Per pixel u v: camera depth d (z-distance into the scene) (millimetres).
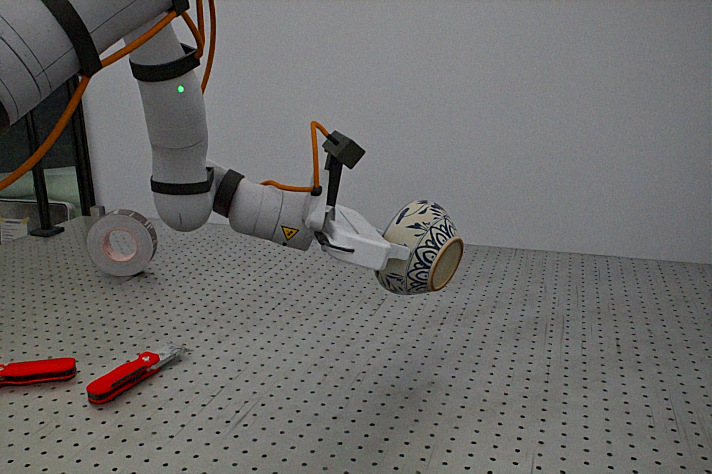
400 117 1486
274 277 1325
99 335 1072
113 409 851
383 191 1551
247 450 759
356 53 1478
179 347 990
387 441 772
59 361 940
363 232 837
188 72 719
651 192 1354
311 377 924
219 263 1417
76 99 570
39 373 944
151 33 604
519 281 1279
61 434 798
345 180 1576
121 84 1711
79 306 1194
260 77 1573
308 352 999
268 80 1569
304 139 1581
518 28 1350
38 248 1548
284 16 1510
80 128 1769
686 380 897
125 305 1195
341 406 848
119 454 756
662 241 1374
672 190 1340
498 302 1178
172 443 775
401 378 916
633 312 1124
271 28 1529
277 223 834
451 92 1432
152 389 899
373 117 1508
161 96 707
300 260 1427
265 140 1617
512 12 1345
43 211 1644
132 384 903
